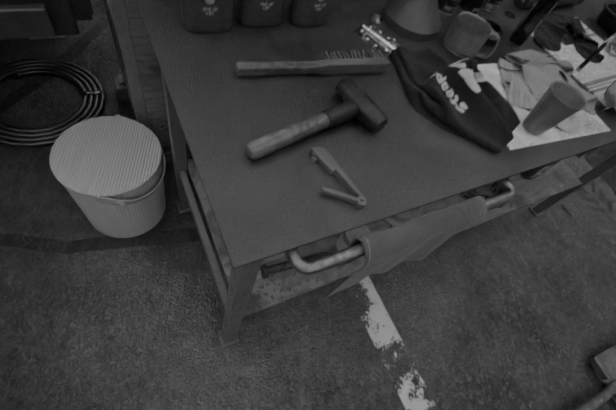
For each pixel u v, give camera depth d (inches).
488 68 36.45
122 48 40.80
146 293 49.93
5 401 40.68
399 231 24.13
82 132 45.25
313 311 54.13
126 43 40.50
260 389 47.24
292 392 47.94
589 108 36.53
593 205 81.31
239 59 28.50
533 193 61.36
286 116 26.57
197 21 27.97
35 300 46.38
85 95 63.27
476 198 27.54
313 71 29.17
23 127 58.30
